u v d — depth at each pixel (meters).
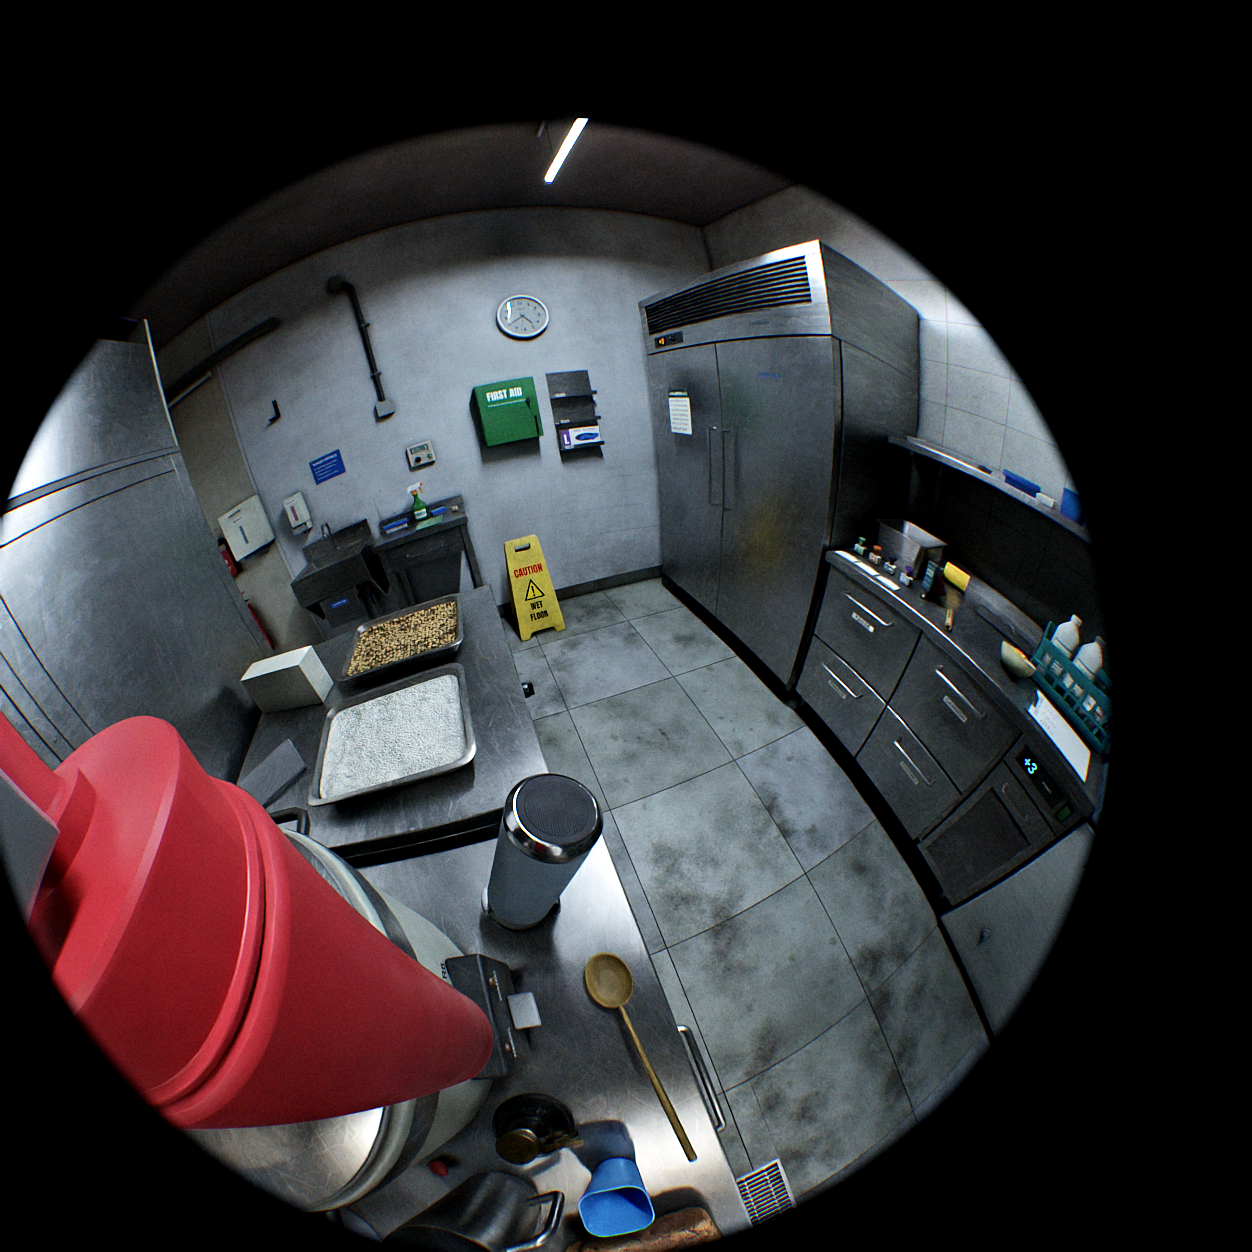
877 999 0.554
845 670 1.122
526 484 2.058
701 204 0.570
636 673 1.970
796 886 0.999
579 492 2.165
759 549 1.401
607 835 1.341
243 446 1.319
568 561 2.477
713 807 1.329
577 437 1.847
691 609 2.336
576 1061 0.268
